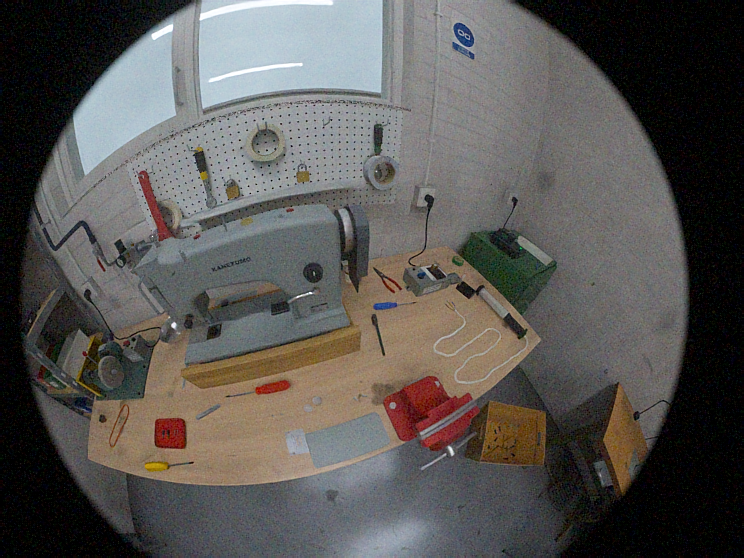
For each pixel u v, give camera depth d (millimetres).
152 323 570
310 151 477
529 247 897
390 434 380
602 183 343
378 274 782
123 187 260
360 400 444
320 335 465
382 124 471
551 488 413
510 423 942
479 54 257
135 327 540
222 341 423
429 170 666
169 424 315
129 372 381
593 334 603
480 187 801
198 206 446
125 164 220
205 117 316
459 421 290
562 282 826
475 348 539
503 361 495
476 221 975
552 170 641
